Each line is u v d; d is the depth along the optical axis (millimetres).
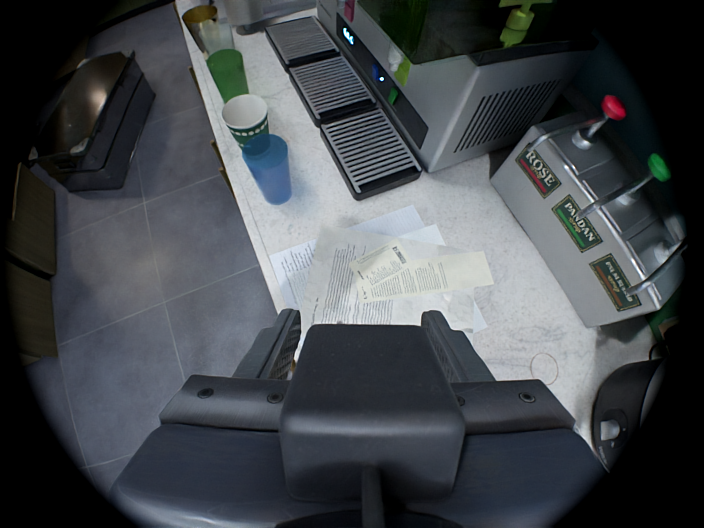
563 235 489
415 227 570
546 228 520
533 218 541
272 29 743
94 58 1533
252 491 53
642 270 376
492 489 52
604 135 478
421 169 585
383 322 499
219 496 51
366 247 549
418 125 553
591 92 489
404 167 584
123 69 1489
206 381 87
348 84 669
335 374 58
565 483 50
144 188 1593
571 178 435
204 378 89
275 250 543
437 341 139
